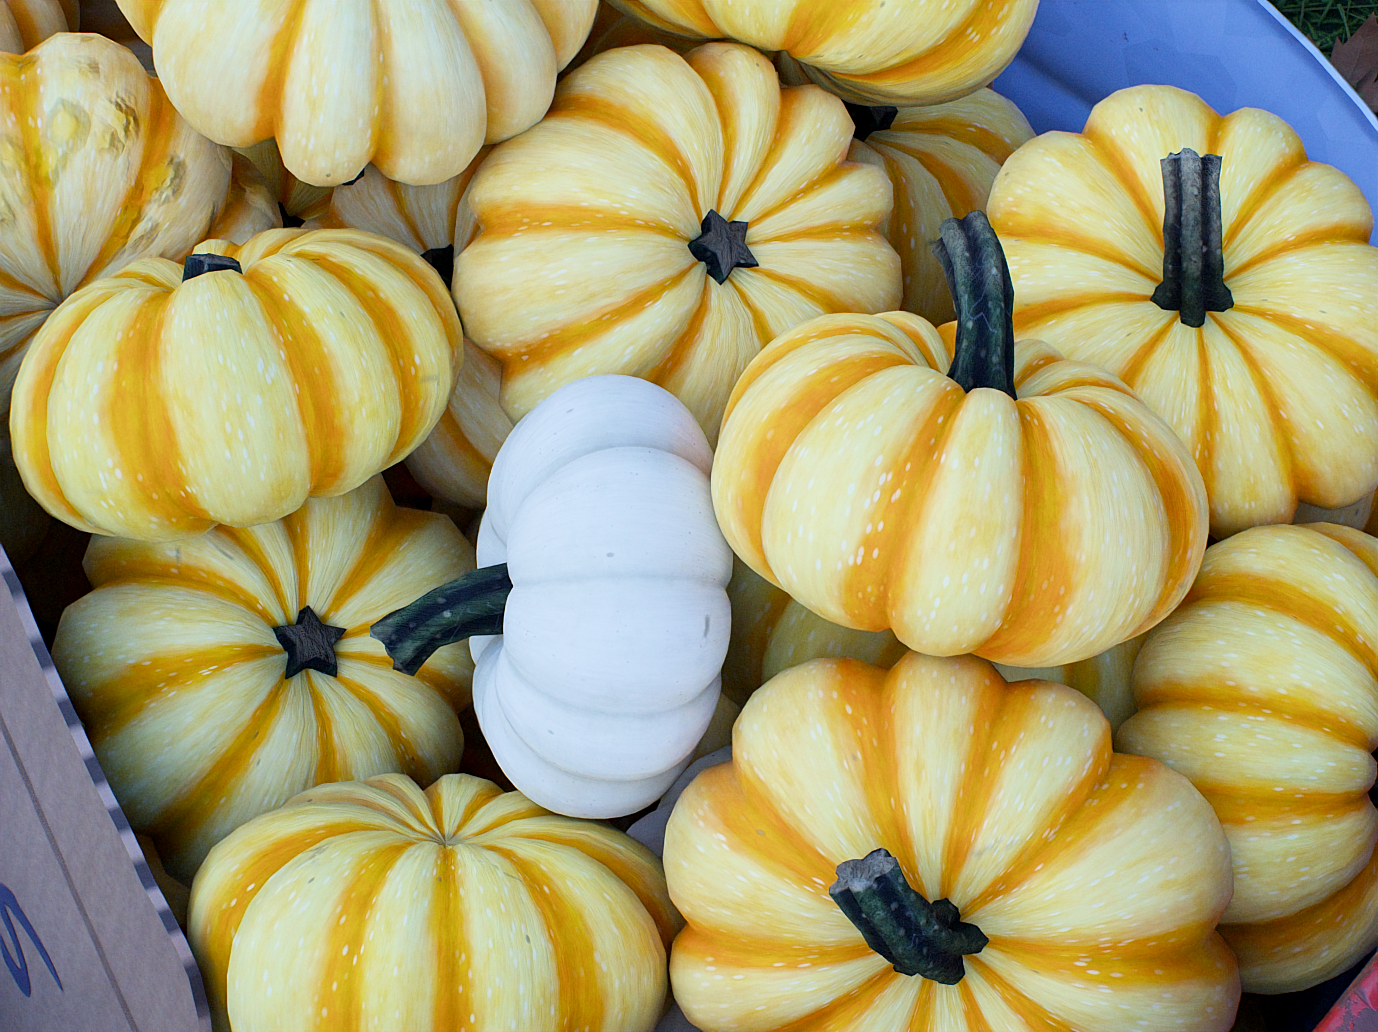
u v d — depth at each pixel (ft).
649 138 2.552
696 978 2.343
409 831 2.428
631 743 2.349
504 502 2.411
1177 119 2.556
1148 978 2.263
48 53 2.637
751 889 2.296
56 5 2.932
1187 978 2.280
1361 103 2.937
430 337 2.484
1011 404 2.276
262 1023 2.322
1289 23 2.993
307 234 2.543
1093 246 2.537
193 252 2.586
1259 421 2.489
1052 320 2.539
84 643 2.570
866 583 2.248
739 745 2.336
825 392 2.293
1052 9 3.215
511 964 2.308
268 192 2.740
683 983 2.357
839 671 2.340
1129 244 2.535
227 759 2.552
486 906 2.321
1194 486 2.343
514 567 2.367
